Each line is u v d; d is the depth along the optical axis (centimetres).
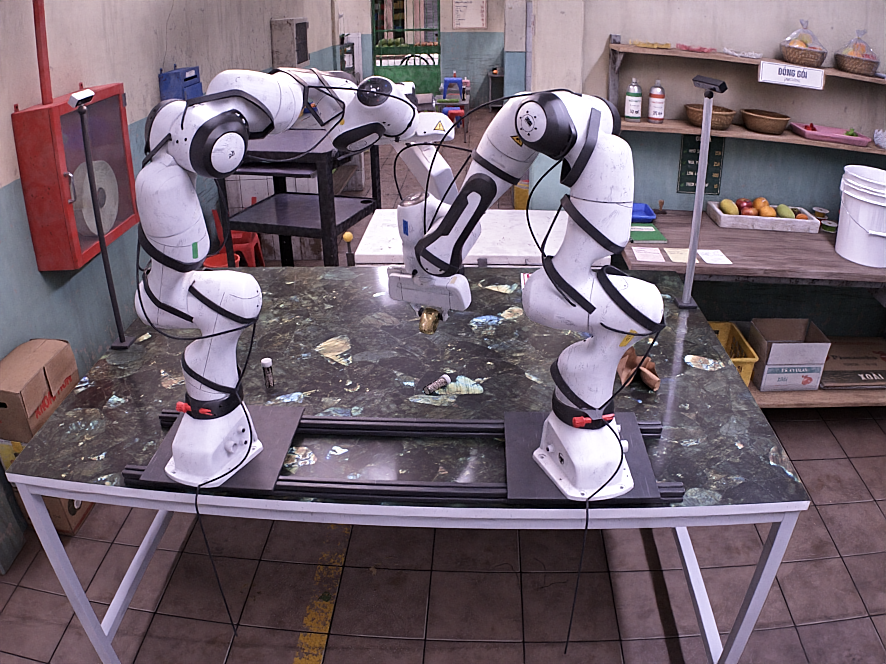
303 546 236.7
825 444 280.6
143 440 149.7
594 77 279.9
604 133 114.9
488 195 130.2
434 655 194.9
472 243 146.7
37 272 248.3
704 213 300.6
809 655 182.8
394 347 188.5
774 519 131.1
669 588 215.1
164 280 117.8
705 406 160.1
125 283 327.4
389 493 131.7
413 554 233.8
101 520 243.6
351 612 210.1
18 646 184.0
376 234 273.0
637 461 136.5
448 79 830.2
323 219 328.8
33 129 221.5
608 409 130.0
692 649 191.4
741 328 314.3
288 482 133.1
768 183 295.5
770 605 203.6
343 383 172.1
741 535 234.9
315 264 476.2
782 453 142.1
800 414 302.8
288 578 222.7
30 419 210.7
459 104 808.7
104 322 306.9
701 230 278.9
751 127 268.4
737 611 203.1
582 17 263.9
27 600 202.5
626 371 174.1
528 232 273.1
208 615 206.0
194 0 379.6
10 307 230.2
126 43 303.8
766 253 256.0
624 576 221.5
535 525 133.5
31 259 243.4
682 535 207.4
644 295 117.9
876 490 249.6
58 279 264.8
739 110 281.1
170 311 122.7
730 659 153.6
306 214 357.0
